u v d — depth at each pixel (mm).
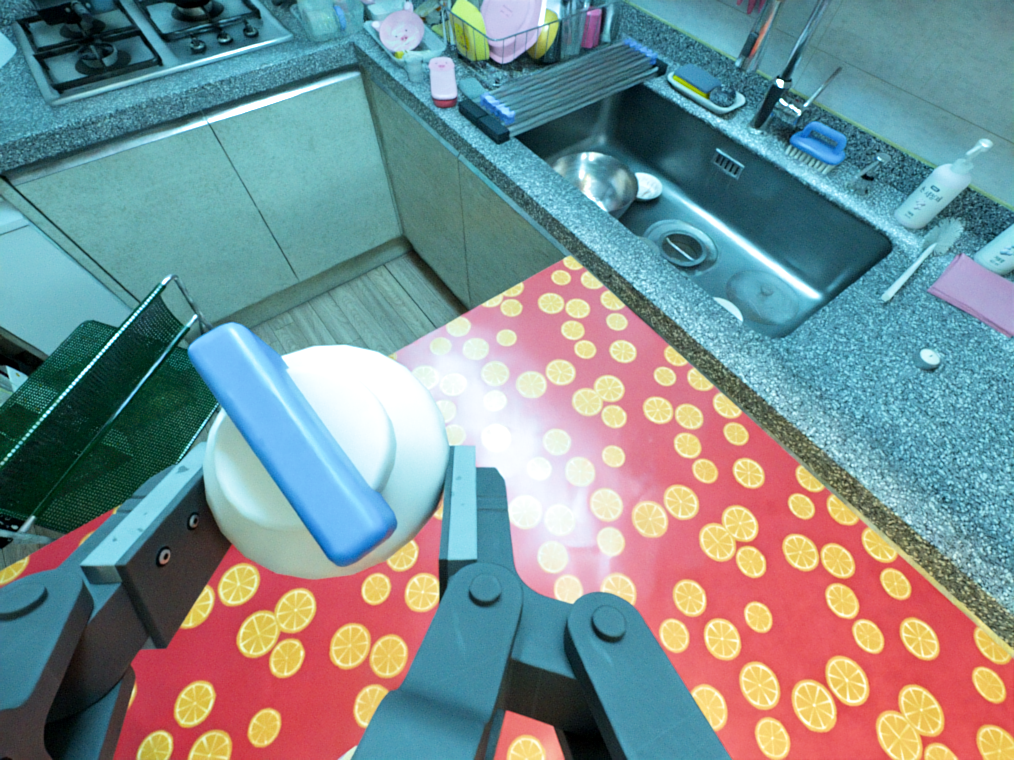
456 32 1082
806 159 982
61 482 750
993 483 633
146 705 430
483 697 54
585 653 60
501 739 426
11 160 961
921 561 615
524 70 1147
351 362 93
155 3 1174
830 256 1002
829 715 444
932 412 687
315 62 1178
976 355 743
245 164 1268
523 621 69
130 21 1158
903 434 666
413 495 89
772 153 1005
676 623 479
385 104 1285
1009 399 703
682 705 55
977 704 452
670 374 635
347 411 77
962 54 783
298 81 1201
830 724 440
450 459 99
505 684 67
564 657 65
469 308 1803
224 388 66
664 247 1200
